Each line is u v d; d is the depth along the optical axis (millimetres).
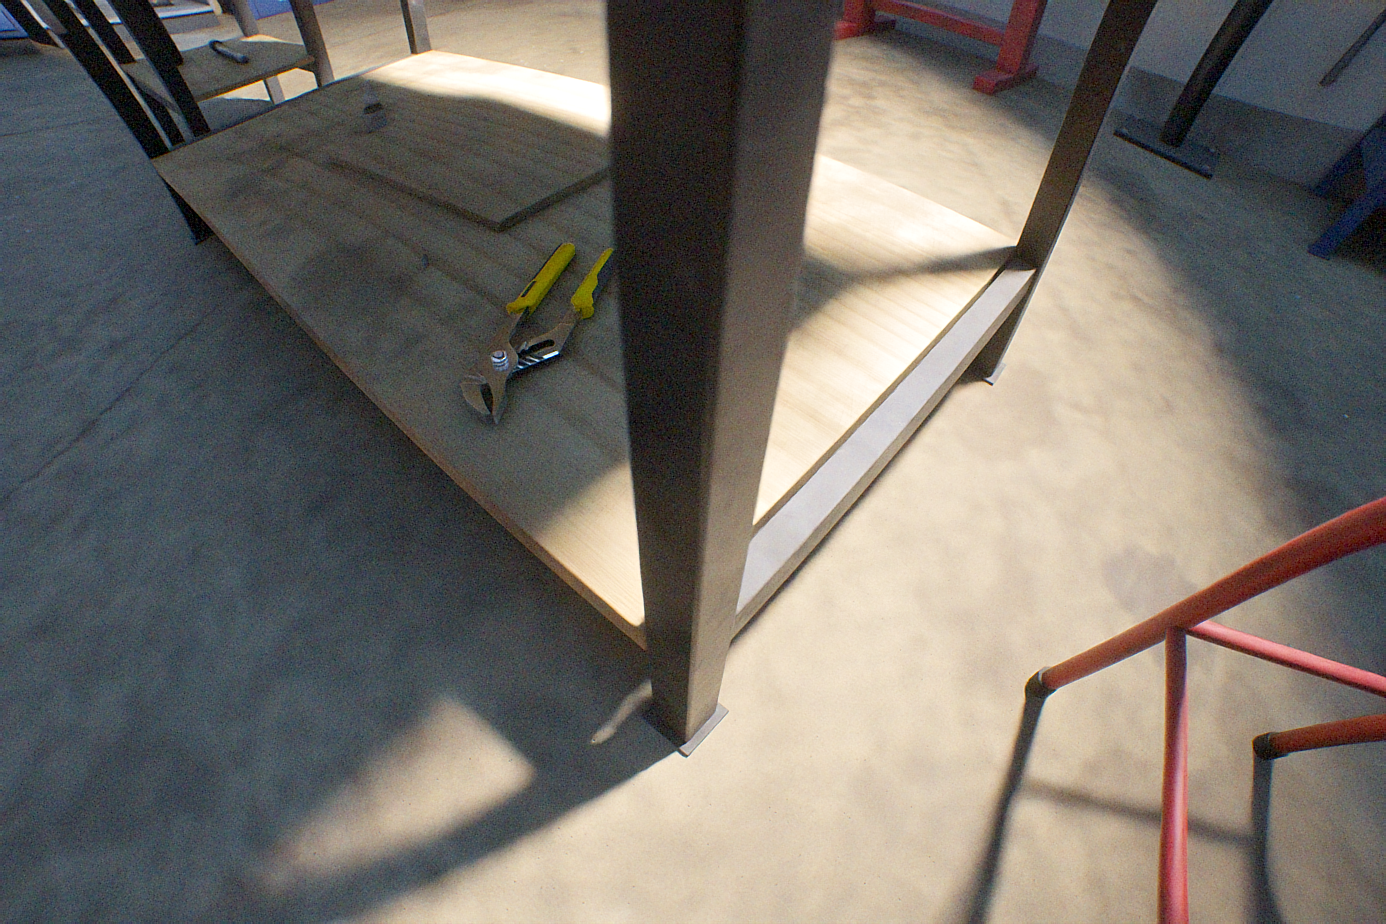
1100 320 933
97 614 551
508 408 498
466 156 758
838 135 1303
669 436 214
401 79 1055
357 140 822
